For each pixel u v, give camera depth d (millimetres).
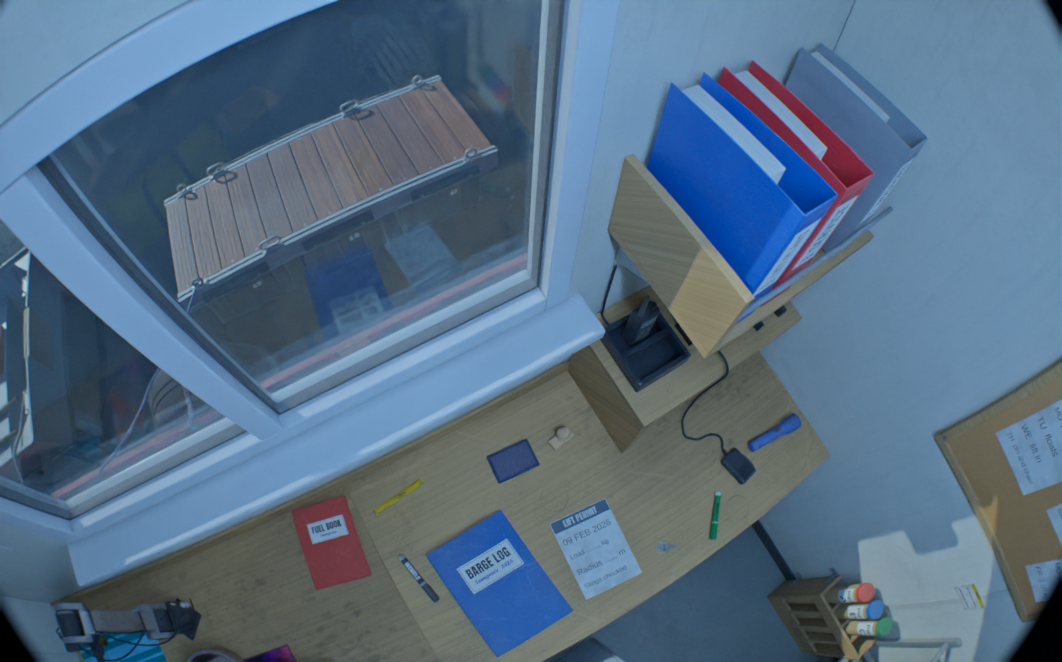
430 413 939
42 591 843
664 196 721
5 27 186
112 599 1018
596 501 1255
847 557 1358
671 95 645
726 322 705
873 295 976
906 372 950
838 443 1256
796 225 556
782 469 1287
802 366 1297
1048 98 432
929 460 942
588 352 1206
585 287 1065
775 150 613
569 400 1378
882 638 1251
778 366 1398
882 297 952
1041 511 612
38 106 247
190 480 819
